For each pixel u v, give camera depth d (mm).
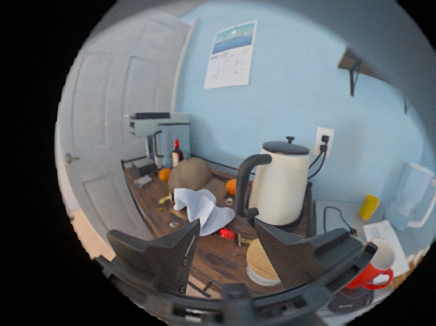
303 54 379
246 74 480
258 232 88
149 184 332
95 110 195
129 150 471
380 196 325
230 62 501
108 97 262
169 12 459
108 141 317
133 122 312
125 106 401
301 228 256
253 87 487
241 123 537
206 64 565
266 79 460
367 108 321
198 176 348
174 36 510
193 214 185
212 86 560
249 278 119
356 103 338
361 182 368
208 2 477
